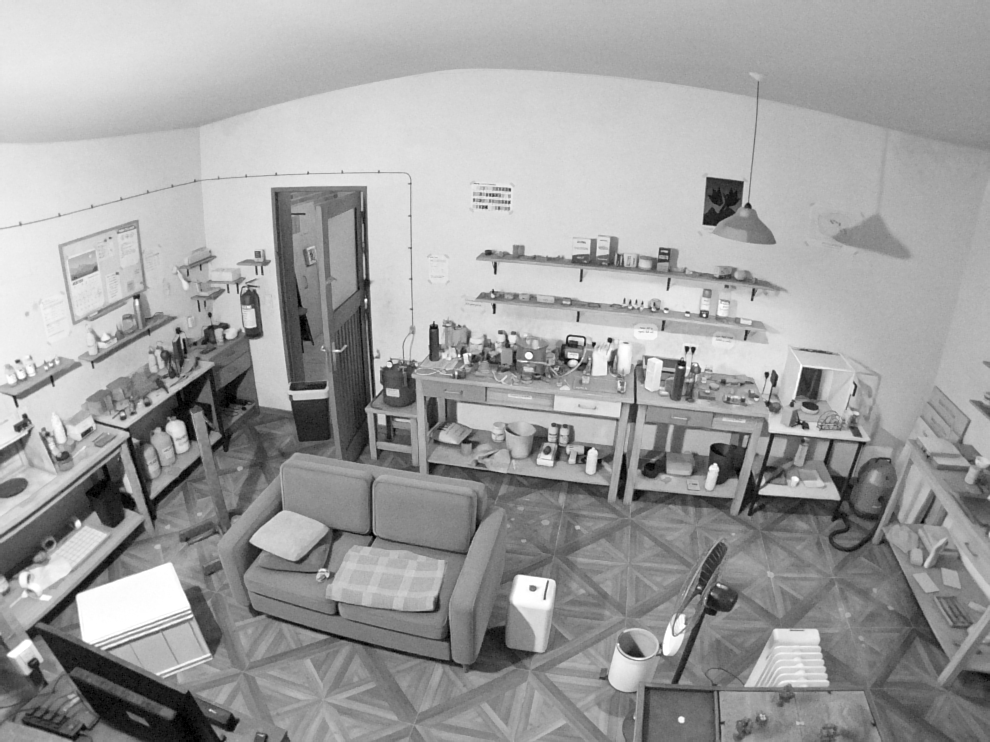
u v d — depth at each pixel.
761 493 3.872
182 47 1.644
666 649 2.549
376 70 3.247
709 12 1.305
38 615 2.436
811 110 3.284
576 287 4.141
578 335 4.174
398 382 4.300
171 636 2.402
